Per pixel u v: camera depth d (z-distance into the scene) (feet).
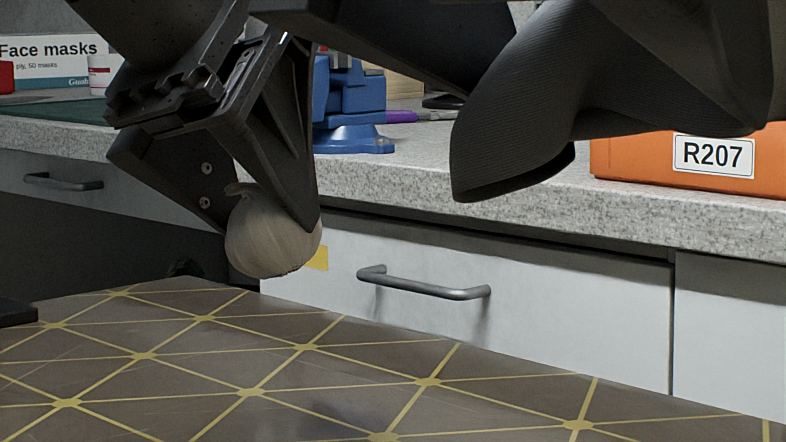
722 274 3.256
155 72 2.135
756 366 3.221
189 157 2.291
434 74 1.109
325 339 3.495
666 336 3.398
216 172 2.324
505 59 1.092
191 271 6.321
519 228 3.789
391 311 4.121
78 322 3.720
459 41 1.127
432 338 3.487
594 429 2.754
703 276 3.296
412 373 3.175
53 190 5.687
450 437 2.720
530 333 3.725
